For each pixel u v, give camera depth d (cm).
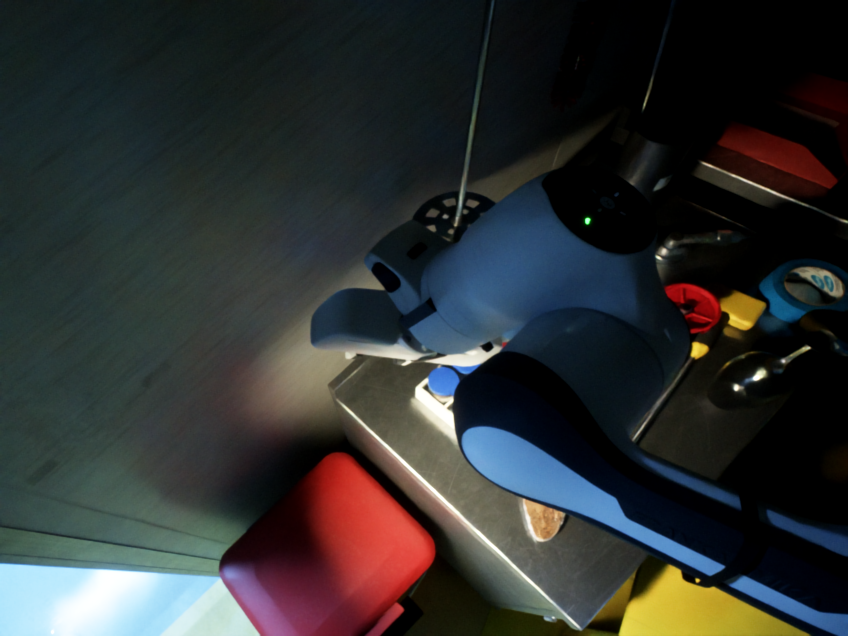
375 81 56.8
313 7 45.1
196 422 80.3
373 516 108.0
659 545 27.2
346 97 55.3
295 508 112.7
